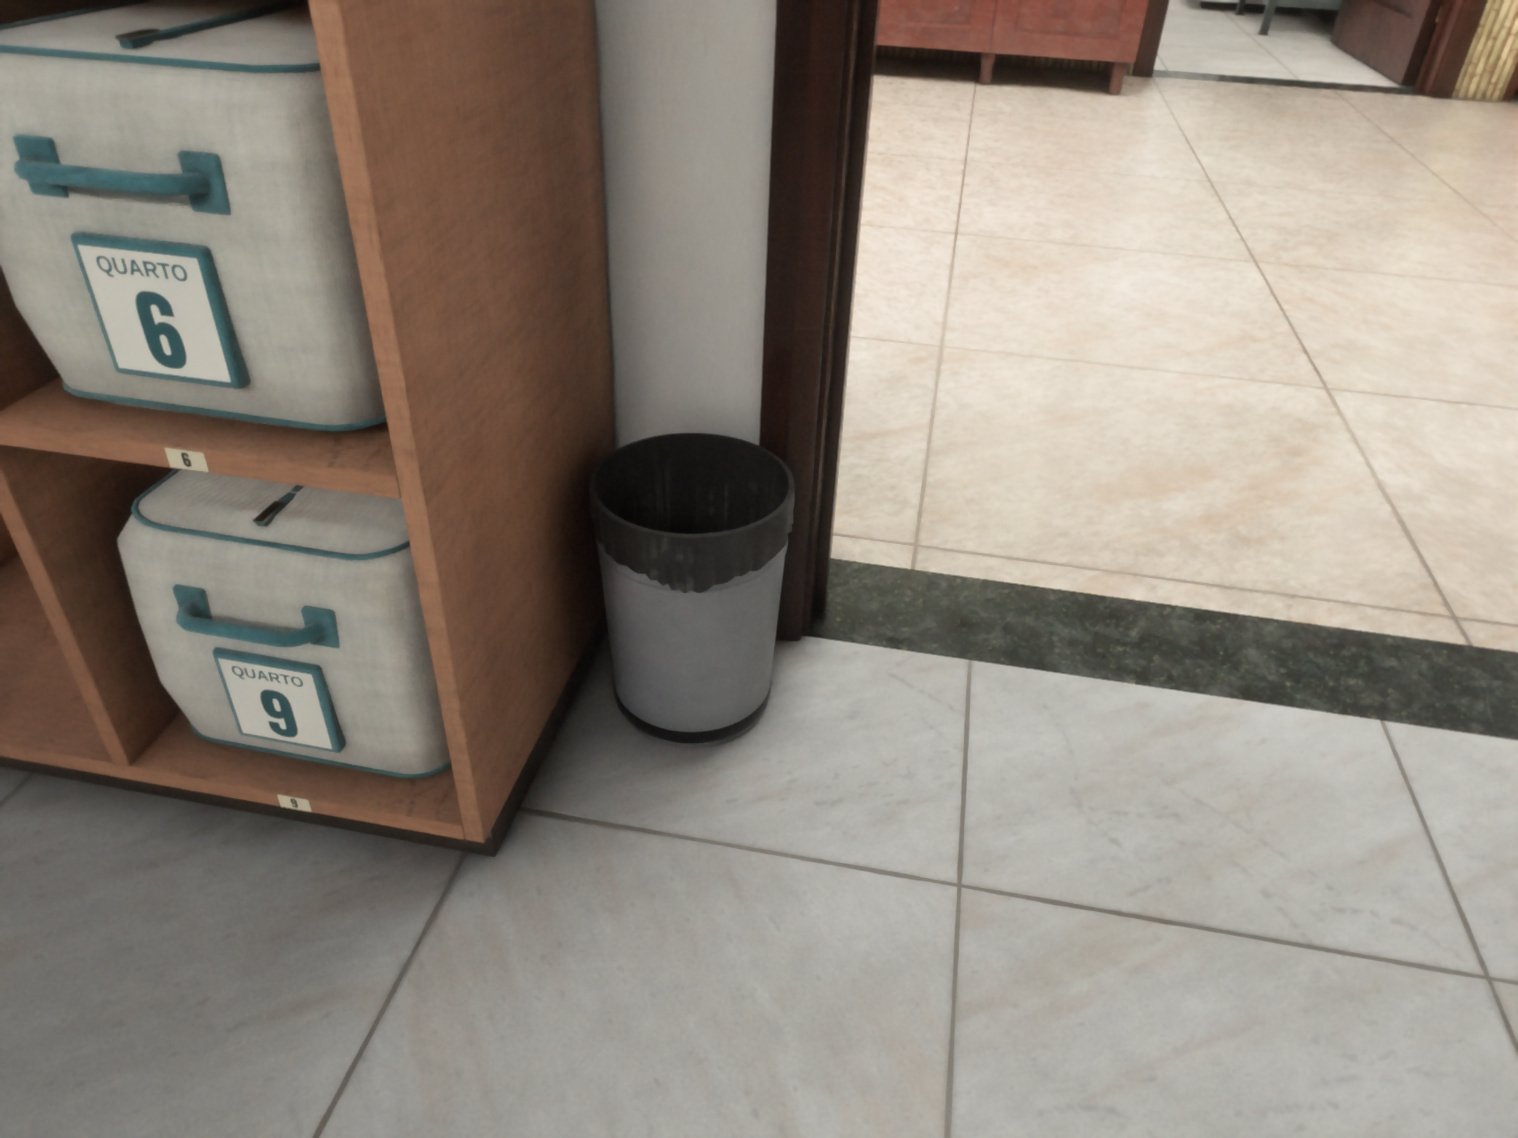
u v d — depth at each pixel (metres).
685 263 0.914
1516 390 1.687
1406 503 1.388
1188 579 1.230
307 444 0.659
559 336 0.824
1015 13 3.330
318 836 0.883
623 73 0.835
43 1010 0.750
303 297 0.602
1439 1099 0.732
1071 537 1.294
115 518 0.793
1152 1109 0.719
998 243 2.188
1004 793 0.949
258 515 0.748
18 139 0.580
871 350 1.727
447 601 0.688
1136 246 2.203
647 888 0.852
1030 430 1.519
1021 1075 0.736
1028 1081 0.732
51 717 0.887
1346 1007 0.787
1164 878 0.878
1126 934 0.833
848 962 0.804
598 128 0.846
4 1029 0.737
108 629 0.802
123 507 0.799
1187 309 1.924
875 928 0.829
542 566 0.858
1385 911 0.859
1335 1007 0.787
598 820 0.908
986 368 1.686
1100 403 1.598
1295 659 1.118
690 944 0.812
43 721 0.883
